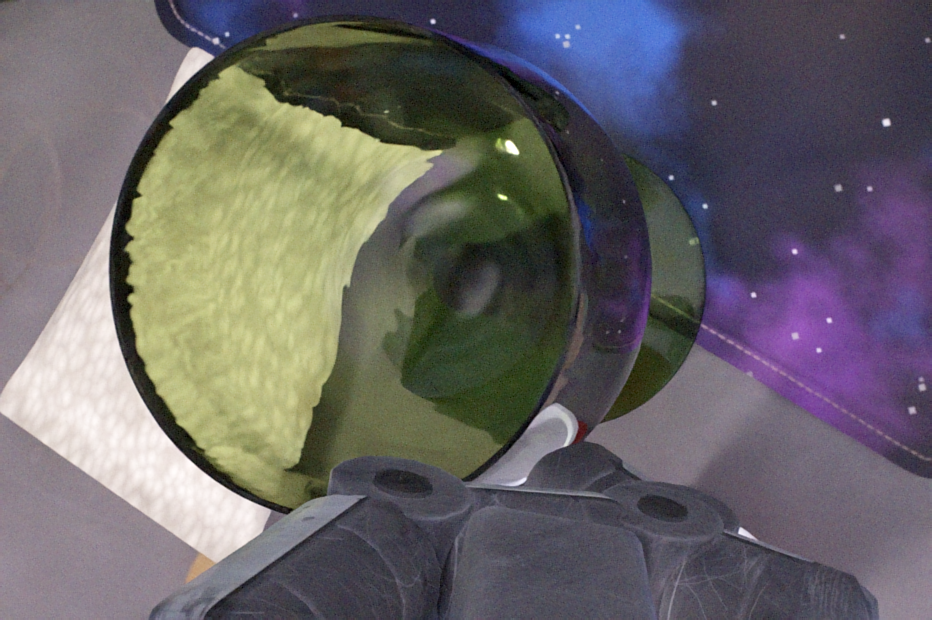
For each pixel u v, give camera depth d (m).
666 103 0.460
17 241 0.511
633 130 0.463
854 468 0.453
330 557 0.178
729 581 0.201
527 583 0.122
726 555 0.203
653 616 0.122
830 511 0.455
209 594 0.166
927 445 0.446
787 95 0.452
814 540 0.456
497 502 0.202
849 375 0.450
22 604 0.513
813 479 0.456
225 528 0.483
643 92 0.462
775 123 0.453
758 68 0.454
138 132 0.501
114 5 0.502
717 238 0.458
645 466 0.467
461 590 0.129
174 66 0.497
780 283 0.454
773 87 0.453
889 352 0.448
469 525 0.134
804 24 0.451
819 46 0.450
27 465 0.512
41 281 0.509
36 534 0.512
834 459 0.454
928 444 0.446
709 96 0.457
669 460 0.465
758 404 0.459
